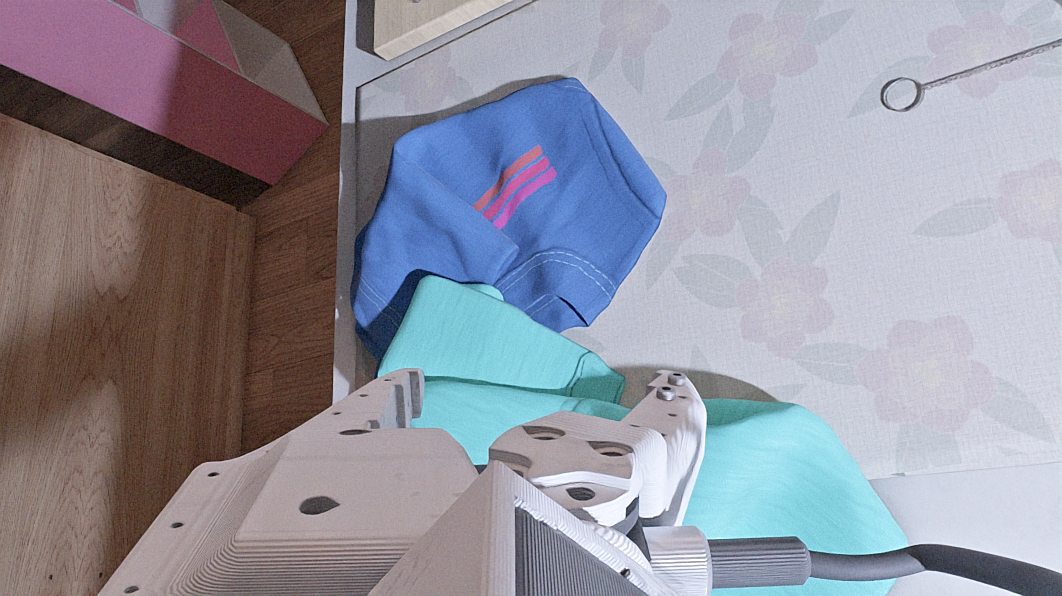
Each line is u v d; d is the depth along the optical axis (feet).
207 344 6.037
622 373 1.185
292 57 7.069
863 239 1.041
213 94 5.831
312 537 0.268
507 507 0.219
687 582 0.344
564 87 1.339
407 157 1.433
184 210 6.131
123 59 5.297
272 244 6.574
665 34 1.306
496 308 1.273
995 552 0.873
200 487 0.348
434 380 1.276
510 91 1.466
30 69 5.045
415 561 0.233
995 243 0.951
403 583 0.229
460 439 1.184
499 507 0.215
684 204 1.203
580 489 0.307
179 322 5.865
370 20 1.772
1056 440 0.864
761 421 0.935
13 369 4.758
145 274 5.706
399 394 0.532
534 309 1.297
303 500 0.289
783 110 1.153
